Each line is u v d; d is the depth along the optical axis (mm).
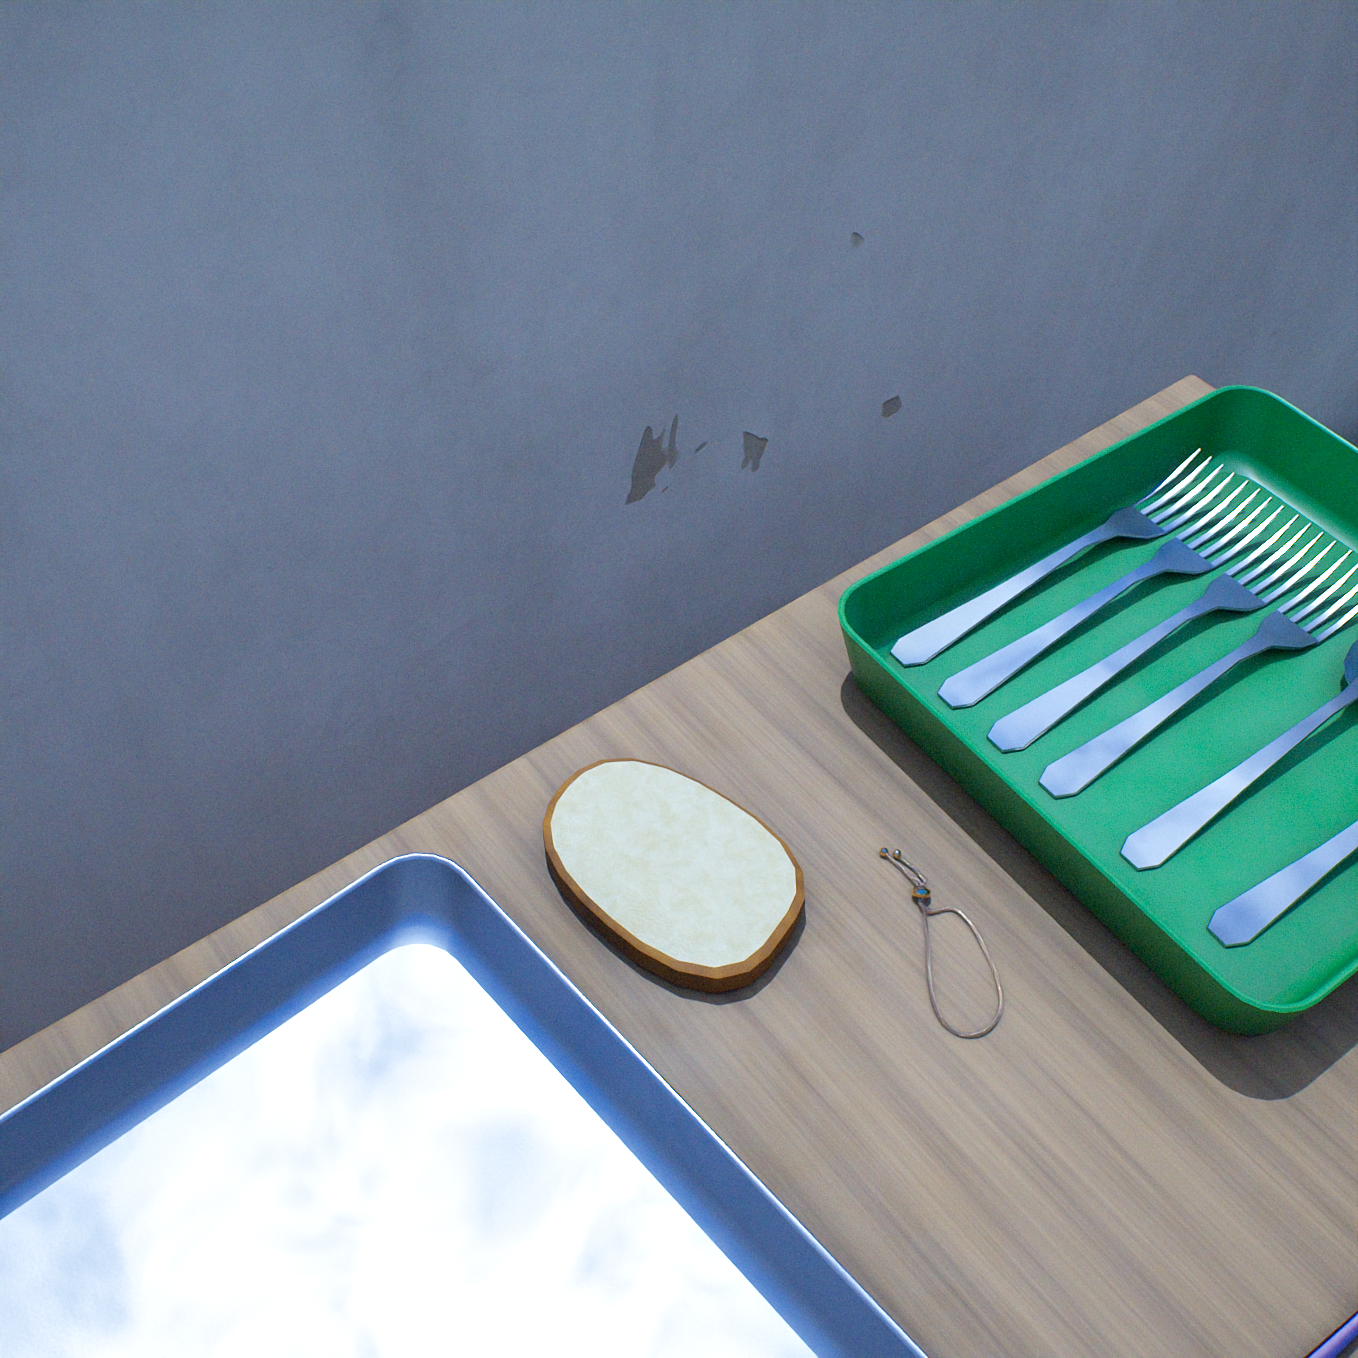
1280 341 1486
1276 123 1221
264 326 724
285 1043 531
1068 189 1089
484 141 740
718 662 659
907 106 923
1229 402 736
